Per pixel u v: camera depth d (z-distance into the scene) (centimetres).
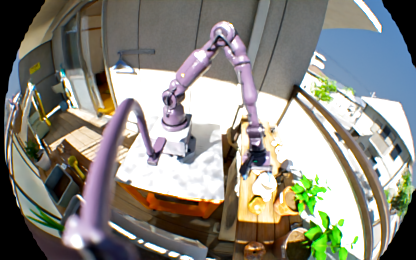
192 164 59.1
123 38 78.2
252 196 49.0
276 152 68.7
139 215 81.4
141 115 25.2
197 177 53.9
